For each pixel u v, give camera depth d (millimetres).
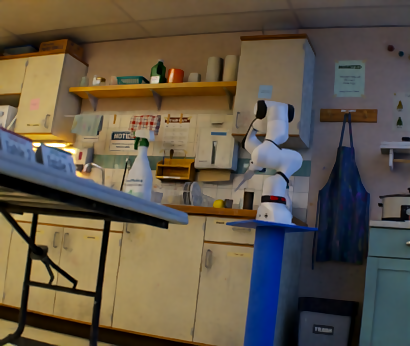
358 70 3626
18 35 4475
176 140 4029
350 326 2991
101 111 4340
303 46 3453
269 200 2598
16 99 4457
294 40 3485
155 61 4248
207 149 3795
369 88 3575
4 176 1092
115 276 3339
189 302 3127
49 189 1233
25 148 1187
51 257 3545
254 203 3714
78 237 3495
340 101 3634
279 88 3460
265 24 3844
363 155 3507
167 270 3217
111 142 4239
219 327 3031
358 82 3610
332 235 3456
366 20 3562
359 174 3449
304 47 3445
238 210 3097
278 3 3507
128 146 4173
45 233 3601
